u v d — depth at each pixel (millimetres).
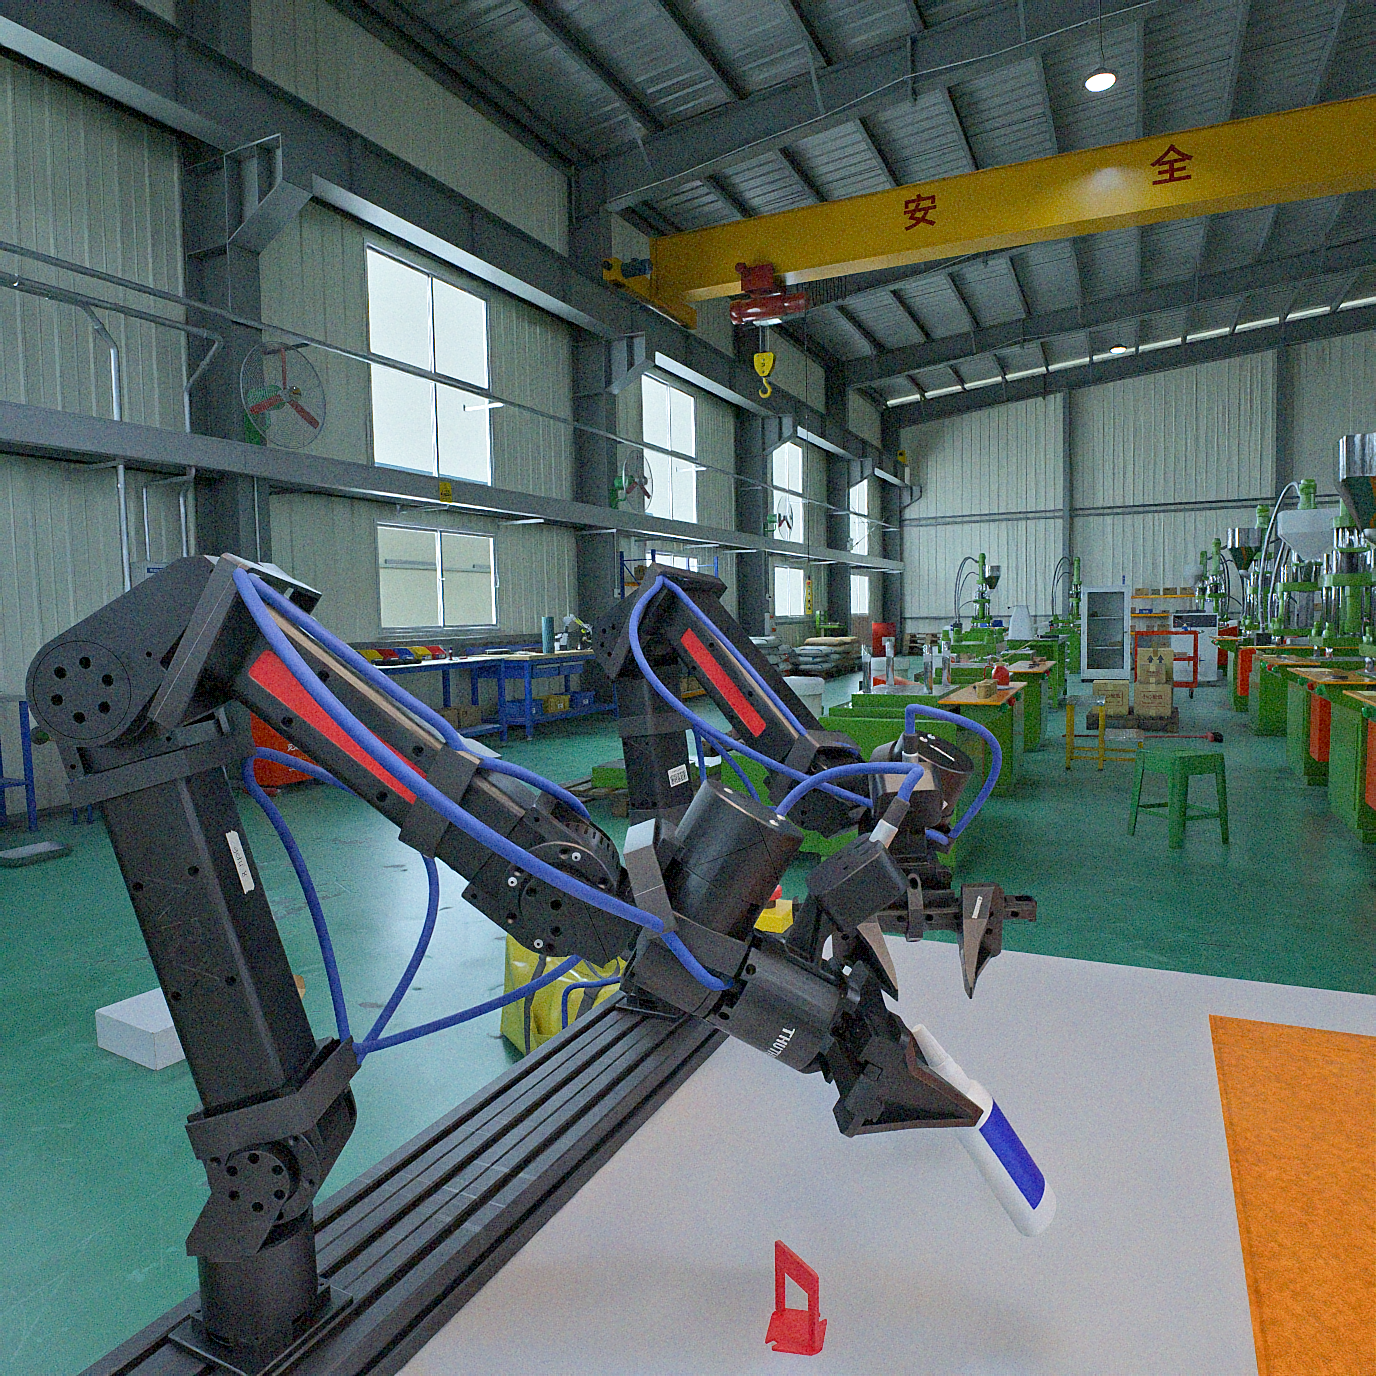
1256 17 9676
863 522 22030
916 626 24881
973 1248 627
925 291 16898
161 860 469
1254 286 16660
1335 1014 965
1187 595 21444
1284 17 9714
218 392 6658
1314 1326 538
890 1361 531
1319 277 16185
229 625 461
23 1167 1993
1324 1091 805
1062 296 17942
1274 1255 601
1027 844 4635
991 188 9736
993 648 5918
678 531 12422
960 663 6464
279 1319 491
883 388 23333
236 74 6174
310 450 7623
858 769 538
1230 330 20998
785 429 15423
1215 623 13120
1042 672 5548
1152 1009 995
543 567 10705
